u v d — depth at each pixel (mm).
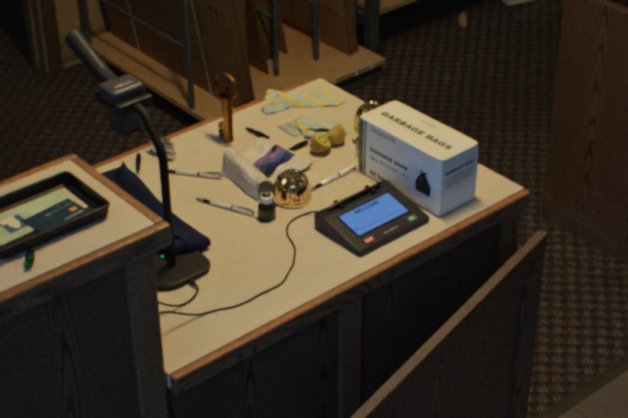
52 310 1850
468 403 2472
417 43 4791
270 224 2413
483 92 4463
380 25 4925
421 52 4728
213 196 2496
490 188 2513
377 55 4508
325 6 4464
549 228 3753
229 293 2233
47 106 4401
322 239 2370
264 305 2204
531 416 3080
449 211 2446
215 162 2604
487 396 2549
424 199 2443
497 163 4063
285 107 2788
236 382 2197
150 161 2609
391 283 2376
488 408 2577
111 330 1946
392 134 2446
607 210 3581
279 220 2424
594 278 3545
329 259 2317
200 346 2112
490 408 2587
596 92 3453
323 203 2473
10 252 1816
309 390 2347
